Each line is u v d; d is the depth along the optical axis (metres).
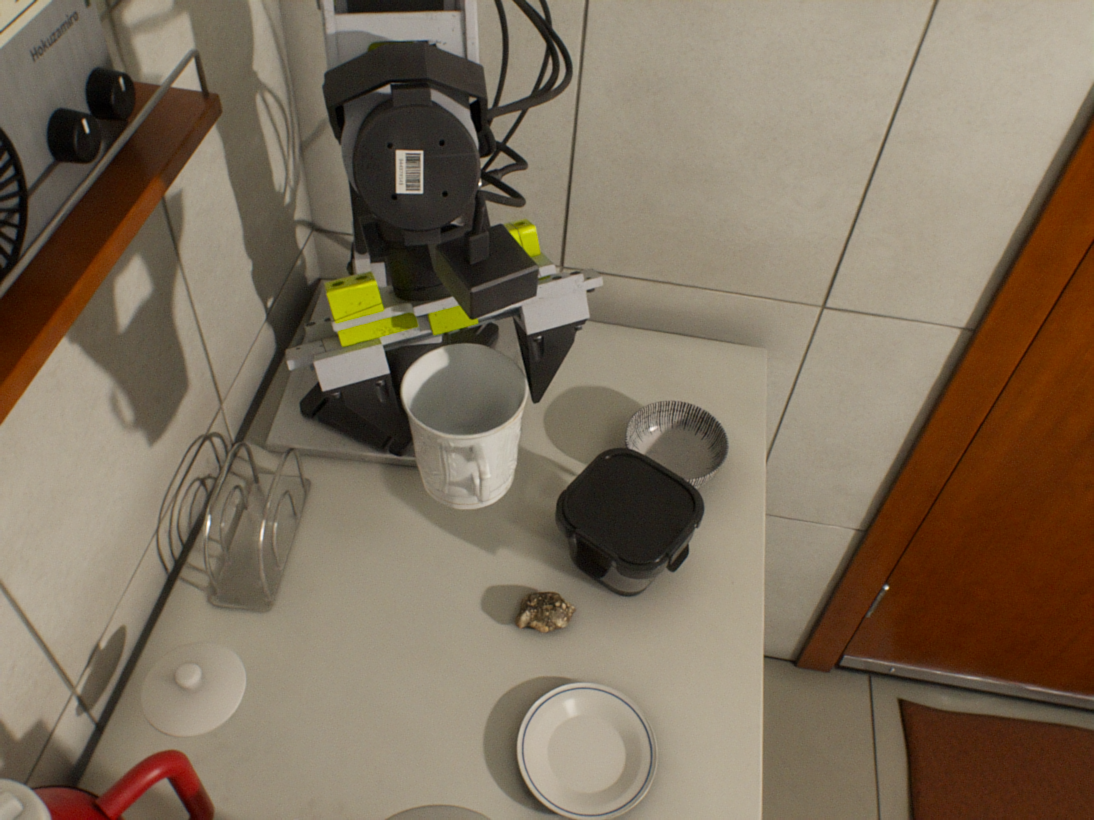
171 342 0.830
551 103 0.976
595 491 0.888
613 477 0.900
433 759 0.797
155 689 0.747
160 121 0.559
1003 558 1.402
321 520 0.944
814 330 1.143
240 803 0.765
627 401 1.074
